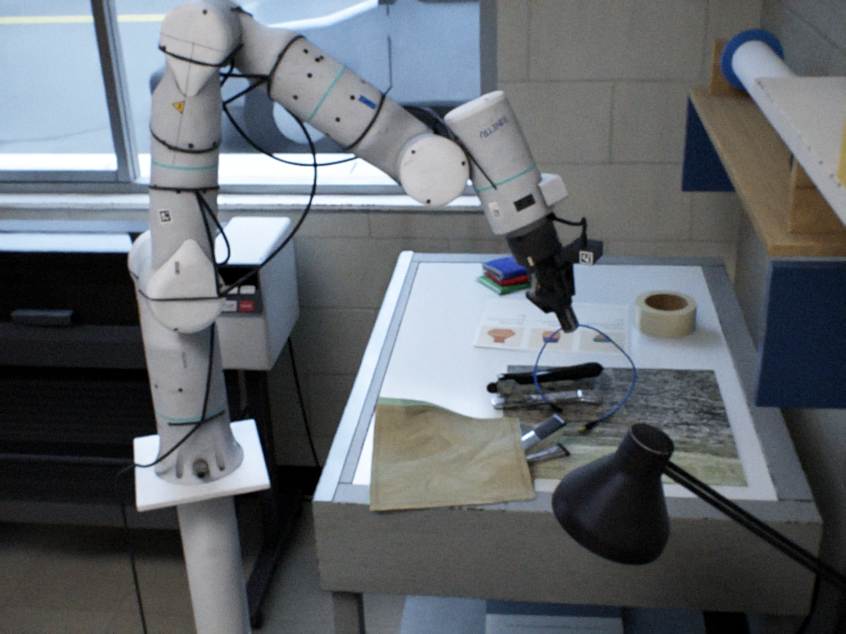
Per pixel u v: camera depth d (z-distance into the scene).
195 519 1.864
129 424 2.603
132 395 2.574
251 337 2.358
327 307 2.820
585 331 1.942
